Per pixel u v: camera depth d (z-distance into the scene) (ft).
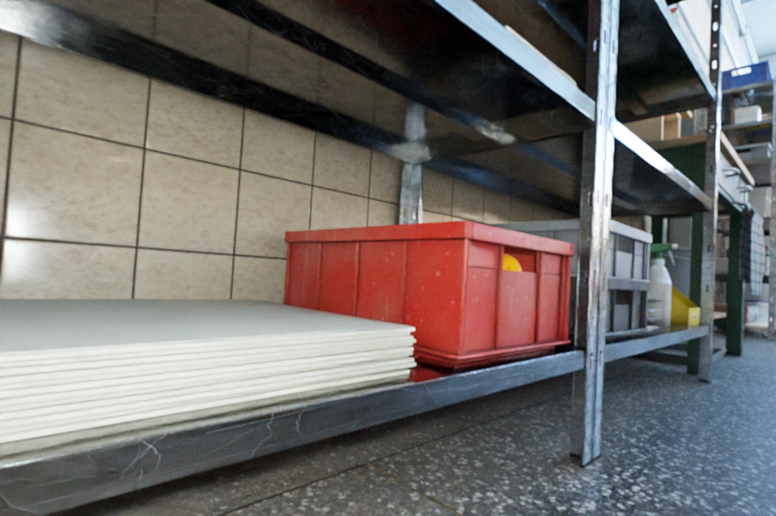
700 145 5.078
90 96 1.988
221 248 2.424
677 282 5.493
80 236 1.969
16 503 0.691
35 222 1.857
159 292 2.204
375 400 1.232
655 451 2.548
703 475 2.252
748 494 2.067
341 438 2.464
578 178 3.763
